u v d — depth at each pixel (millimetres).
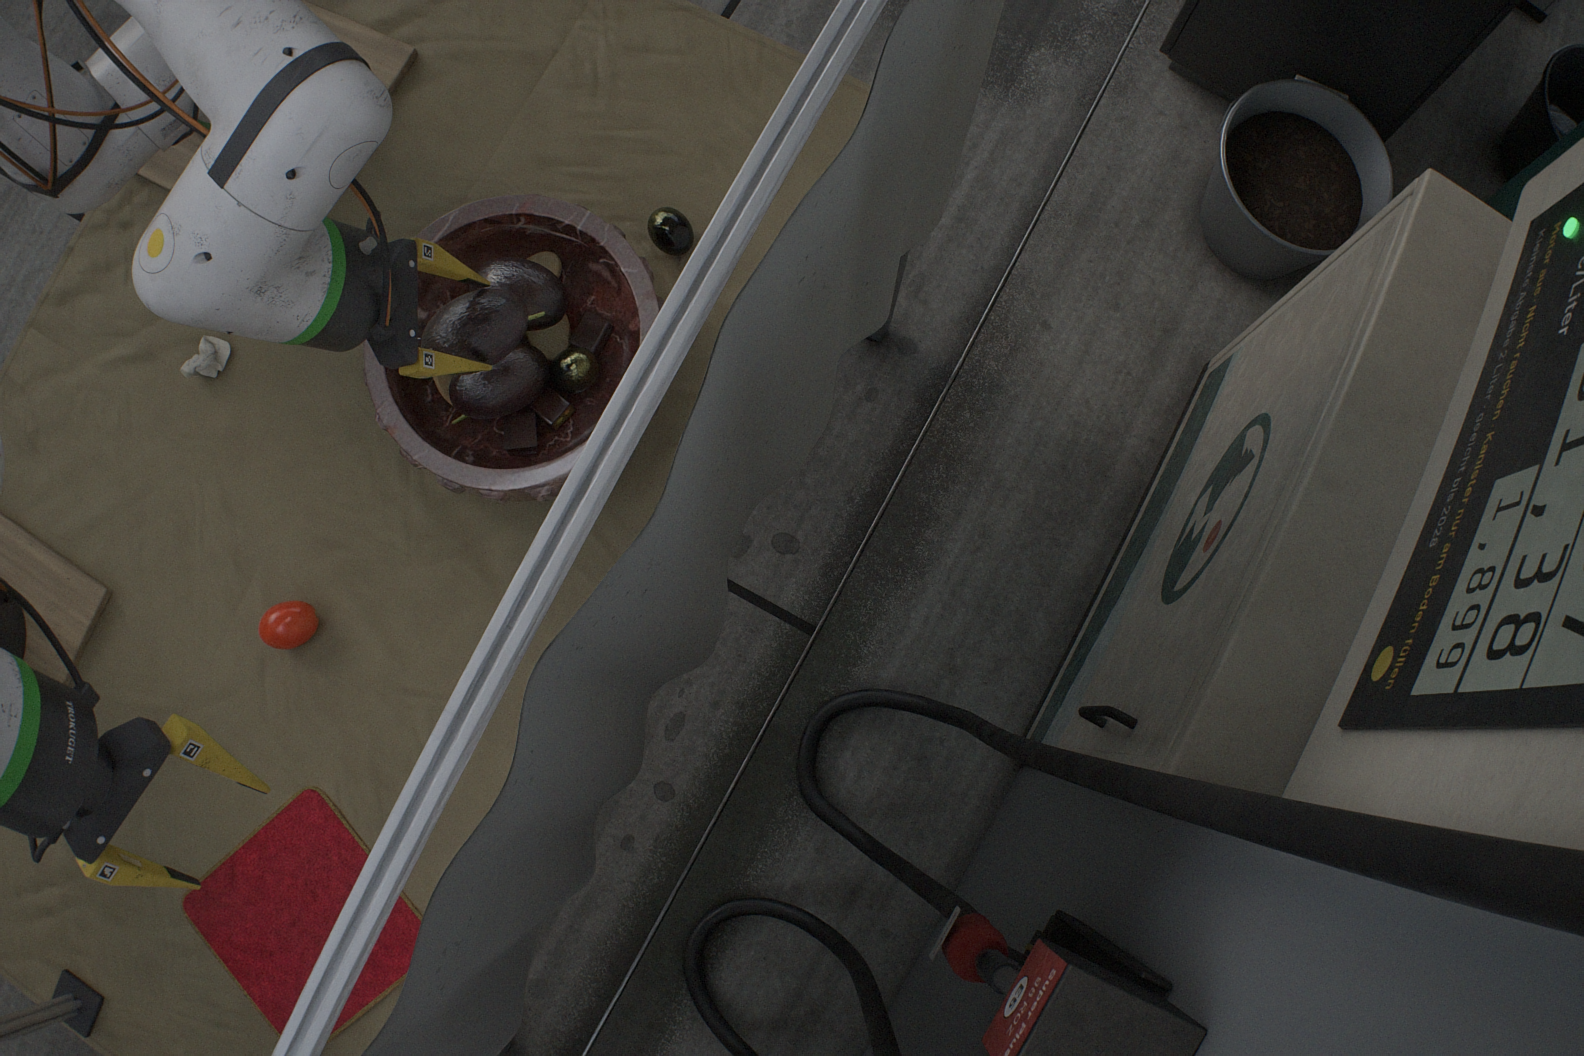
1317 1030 672
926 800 1993
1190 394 2085
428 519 1387
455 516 1388
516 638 663
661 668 1183
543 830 935
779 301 802
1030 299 2106
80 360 1413
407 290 1058
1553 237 992
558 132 1450
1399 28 1687
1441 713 826
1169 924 1008
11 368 1412
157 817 1339
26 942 1315
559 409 1315
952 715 1876
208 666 1363
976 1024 1406
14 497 1390
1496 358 1020
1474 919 575
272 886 1326
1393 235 1290
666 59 1463
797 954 1959
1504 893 401
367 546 1383
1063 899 1356
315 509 1389
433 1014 860
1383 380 1227
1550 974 482
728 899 1971
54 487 1391
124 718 1354
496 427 1336
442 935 696
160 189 1443
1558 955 484
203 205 831
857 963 1701
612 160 1445
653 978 1953
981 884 1802
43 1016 1201
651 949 1959
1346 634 1191
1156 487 1971
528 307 1278
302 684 1361
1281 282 2113
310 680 1362
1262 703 1182
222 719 1355
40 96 1074
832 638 2028
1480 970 543
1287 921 797
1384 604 1045
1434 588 941
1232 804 716
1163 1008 821
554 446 1329
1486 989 528
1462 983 553
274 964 1313
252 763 1349
